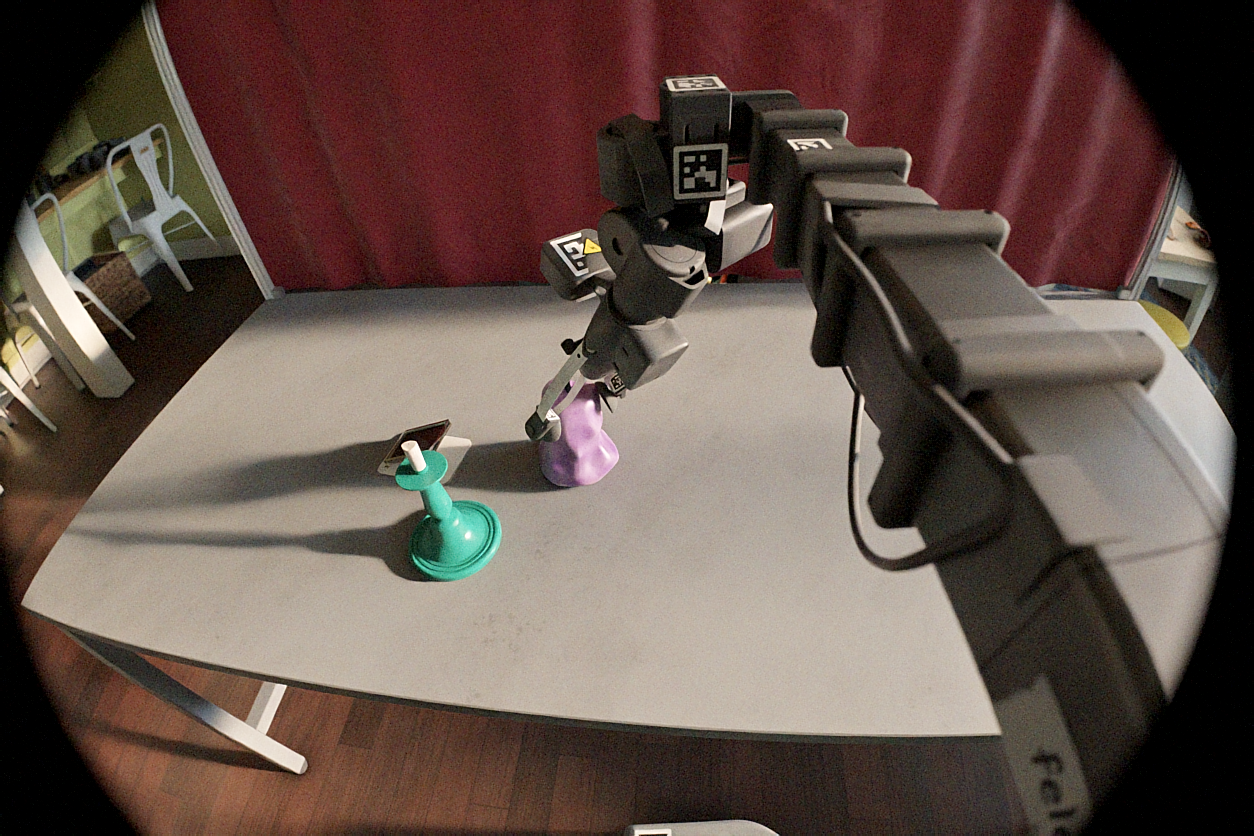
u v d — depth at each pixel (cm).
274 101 79.8
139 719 115.7
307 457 70.5
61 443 196.2
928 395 10.8
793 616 50.0
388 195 90.3
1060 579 8.3
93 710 116.4
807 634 48.6
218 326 249.3
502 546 58.2
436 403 76.3
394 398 77.9
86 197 226.6
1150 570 7.5
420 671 48.9
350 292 102.3
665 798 101.5
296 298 102.9
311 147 86.0
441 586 55.2
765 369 76.0
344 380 82.0
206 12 70.0
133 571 58.6
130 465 72.2
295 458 70.5
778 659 47.2
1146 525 8.1
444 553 56.2
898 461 12.9
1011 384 10.7
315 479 67.5
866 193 18.3
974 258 15.1
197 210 293.8
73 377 216.9
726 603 51.5
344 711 117.6
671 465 64.6
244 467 70.0
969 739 41.5
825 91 71.8
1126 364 10.4
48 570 59.0
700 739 109.1
